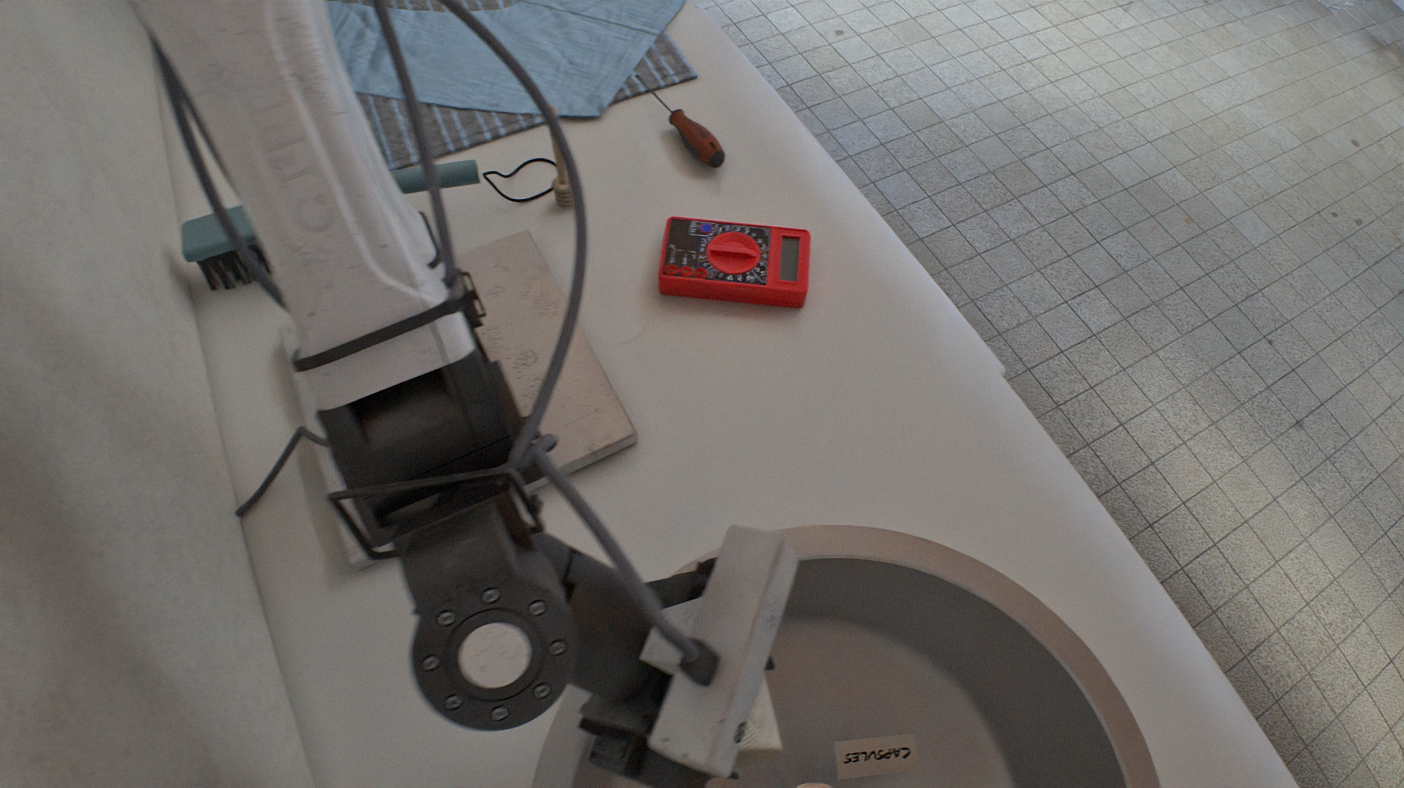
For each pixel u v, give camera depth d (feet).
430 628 0.814
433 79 2.490
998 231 6.005
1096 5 7.518
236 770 1.240
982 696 2.006
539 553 0.991
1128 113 6.715
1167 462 5.055
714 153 2.257
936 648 2.042
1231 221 6.113
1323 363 5.447
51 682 0.881
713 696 0.862
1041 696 1.754
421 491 1.037
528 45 2.570
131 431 1.414
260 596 1.701
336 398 0.933
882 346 2.024
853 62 6.960
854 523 1.791
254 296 2.098
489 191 2.280
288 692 1.600
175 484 1.514
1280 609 4.555
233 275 2.133
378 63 2.534
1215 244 5.987
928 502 1.816
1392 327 5.623
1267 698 4.293
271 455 1.867
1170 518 4.863
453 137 2.368
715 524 1.789
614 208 2.249
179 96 0.925
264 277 1.106
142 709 1.056
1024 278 5.786
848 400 1.947
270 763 1.374
